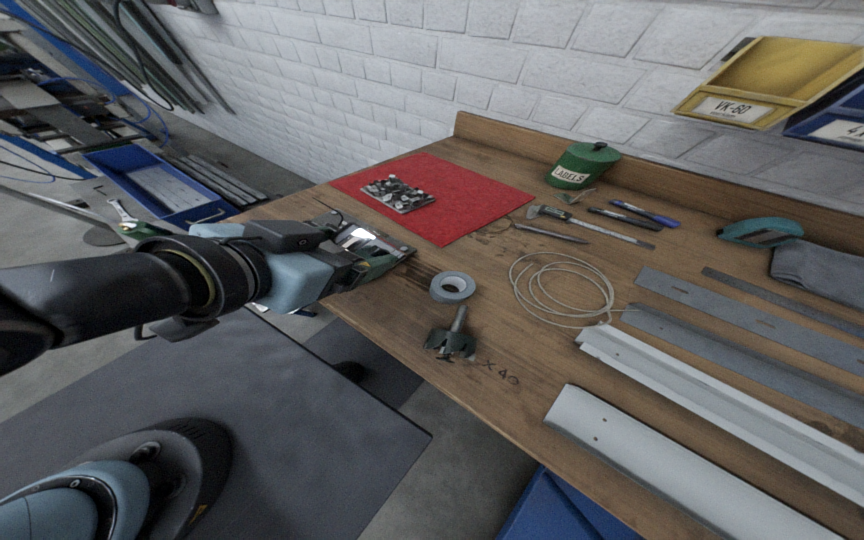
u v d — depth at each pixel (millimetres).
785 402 257
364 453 278
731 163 408
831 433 240
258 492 254
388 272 348
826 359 288
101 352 982
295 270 132
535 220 437
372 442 285
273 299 140
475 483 771
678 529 193
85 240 1350
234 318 378
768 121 262
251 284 124
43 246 1326
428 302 319
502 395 251
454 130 644
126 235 630
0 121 795
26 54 849
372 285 333
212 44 995
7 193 1025
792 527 196
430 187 486
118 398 303
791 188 395
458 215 432
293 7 629
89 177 1288
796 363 285
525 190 499
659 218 436
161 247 119
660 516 197
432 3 453
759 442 218
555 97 472
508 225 426
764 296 345
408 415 883
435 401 915
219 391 313
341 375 331
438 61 540
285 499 251
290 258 143
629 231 428
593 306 325
